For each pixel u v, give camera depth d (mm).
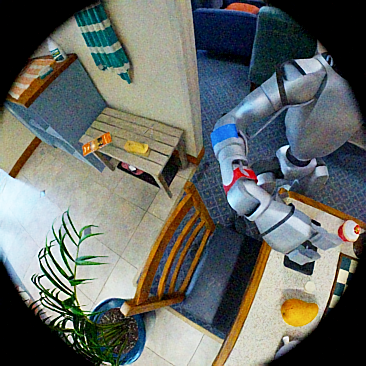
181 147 1257
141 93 1099
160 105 1111
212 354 950
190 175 1502
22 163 1938
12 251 1476
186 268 1202
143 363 974
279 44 1200
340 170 1295
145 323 835
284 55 1260
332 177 1285
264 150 1489
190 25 674
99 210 1507
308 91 312
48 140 1790
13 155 1809
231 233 800
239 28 1627
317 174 627
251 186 300
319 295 426
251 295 464
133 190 1535
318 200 1234
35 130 1612
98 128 1282
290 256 307
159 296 540
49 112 1035
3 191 1849
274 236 293
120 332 816
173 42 686
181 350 987
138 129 1203
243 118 395
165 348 1004
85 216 1505
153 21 639
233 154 355
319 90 314
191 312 693
